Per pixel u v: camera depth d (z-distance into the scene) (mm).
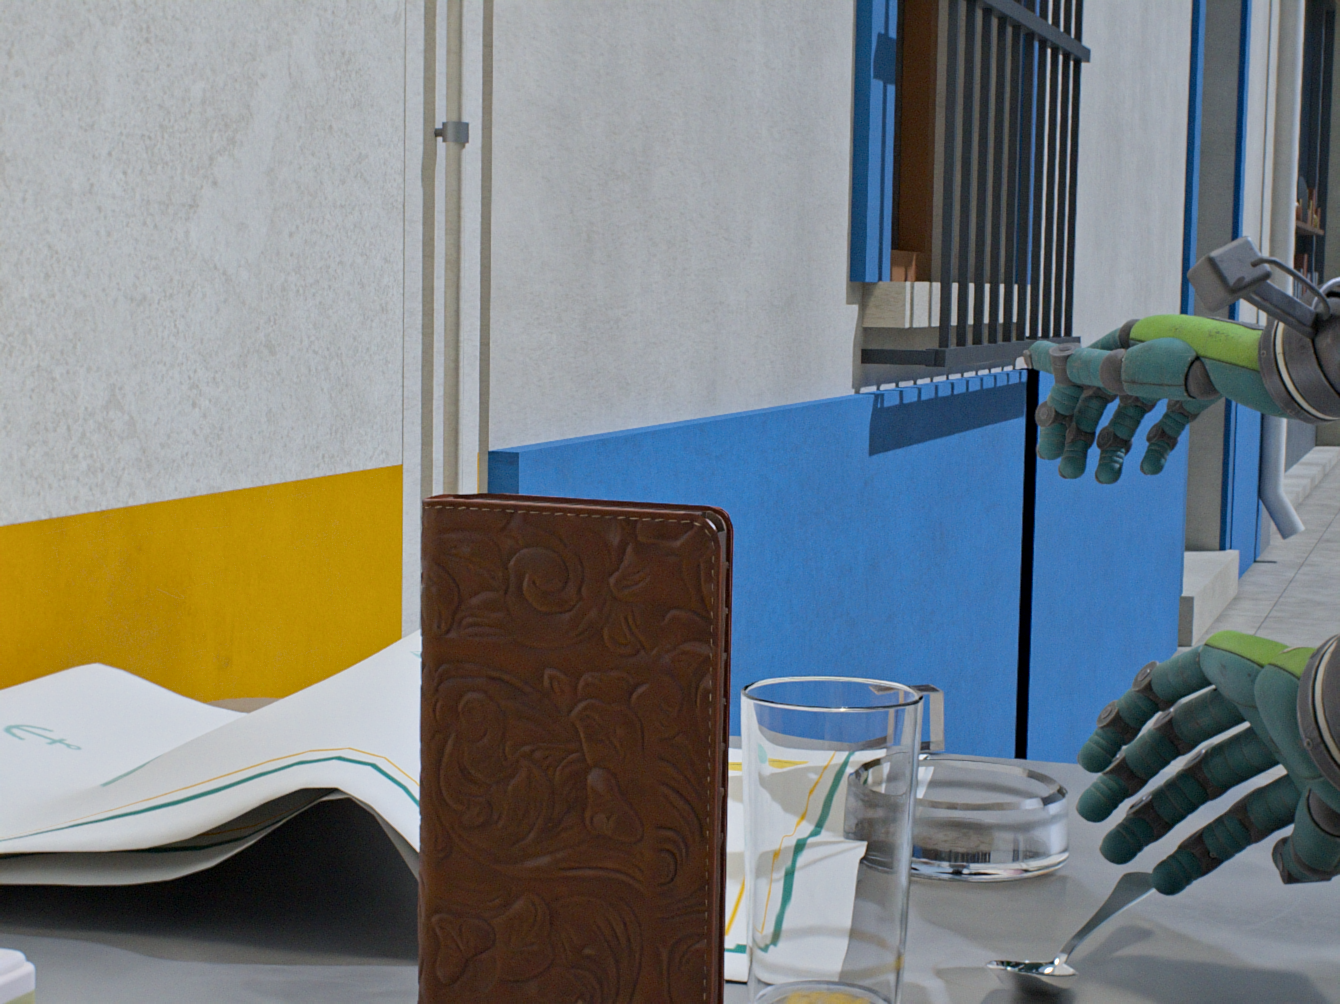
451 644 696
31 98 1329
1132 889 917
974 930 924
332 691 1034
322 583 1693
